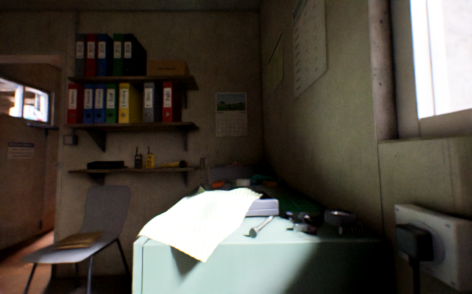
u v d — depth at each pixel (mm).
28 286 1159
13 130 2348
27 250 2182
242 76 1788
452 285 240
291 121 949
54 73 2888
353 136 470
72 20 1777
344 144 508
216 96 1772
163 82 1479
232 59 1798
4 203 2251
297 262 360
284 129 1076
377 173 396
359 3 444
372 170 409
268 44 1467
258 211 510
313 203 640
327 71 590
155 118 1511
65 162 1723
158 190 1714
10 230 2308
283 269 359
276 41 1210
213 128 1754
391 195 363
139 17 1817
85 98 1464
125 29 1808
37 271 1768
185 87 1694
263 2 1648
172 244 359
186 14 1823
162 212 1702
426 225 268
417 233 262
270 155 1470
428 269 269
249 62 1798
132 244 1682
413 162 319
